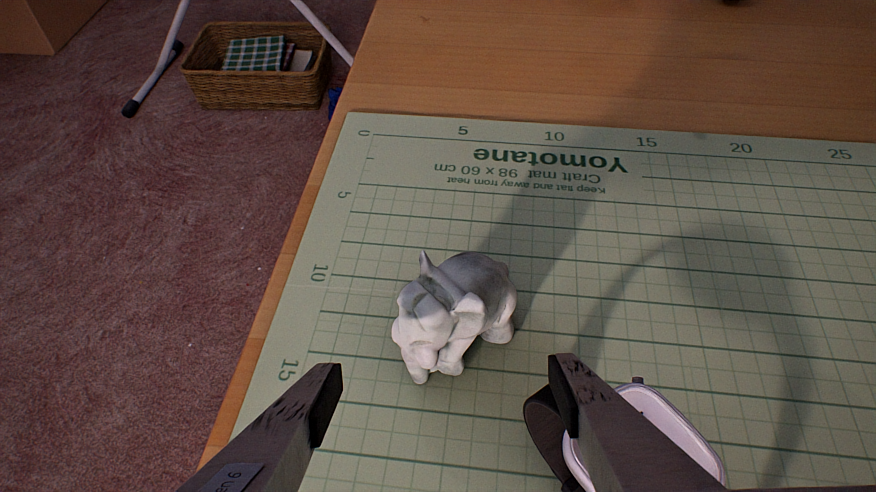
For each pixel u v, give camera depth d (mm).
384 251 281
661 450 115
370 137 336
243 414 229
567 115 350
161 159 1475
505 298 224
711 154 320
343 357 245
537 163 319
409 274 272
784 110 348
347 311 259
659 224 288
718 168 313
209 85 1533
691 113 348
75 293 1211
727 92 361
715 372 236
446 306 207
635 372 237
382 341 249
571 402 142
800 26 408
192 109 1605
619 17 421
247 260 1257
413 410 229
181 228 1321
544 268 272
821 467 211
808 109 348
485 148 328
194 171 1443
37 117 1597
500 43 402
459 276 213
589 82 371
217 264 1252
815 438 218
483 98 362
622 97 360
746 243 279
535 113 352
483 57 392
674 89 364
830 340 245
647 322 252
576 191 304
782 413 225
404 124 343
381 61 391
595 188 305
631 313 255
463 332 216
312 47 1683
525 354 244
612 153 323
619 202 299
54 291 1215
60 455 992
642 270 270
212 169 1446
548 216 293
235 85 1525
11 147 1518
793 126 339
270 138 1518
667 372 237
